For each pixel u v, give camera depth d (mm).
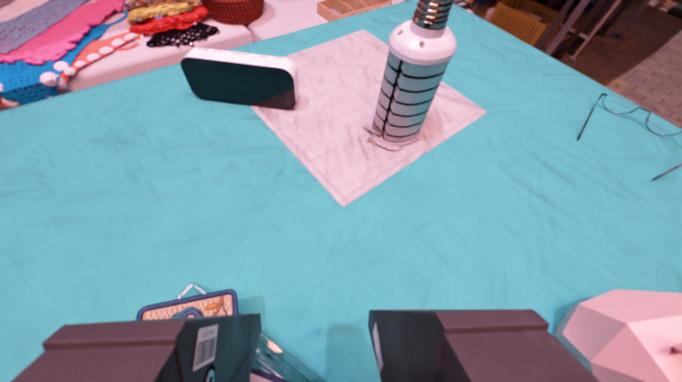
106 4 837
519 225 356
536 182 398
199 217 329
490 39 621
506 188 388
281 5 938
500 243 339
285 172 375
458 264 320
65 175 347
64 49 688
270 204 346
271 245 316
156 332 57
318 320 277
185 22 805
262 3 854
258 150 393
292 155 392
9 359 241
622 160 437
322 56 533
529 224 358
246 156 385
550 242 345
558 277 321
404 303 292
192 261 300
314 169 380
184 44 764
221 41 814
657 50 2592
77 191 336
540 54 601
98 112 410
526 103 500
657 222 375
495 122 465
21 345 247
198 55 387
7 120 389
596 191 397
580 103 512
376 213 350
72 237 304
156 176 356
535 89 527
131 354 54
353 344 267
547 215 368
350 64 525
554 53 2414
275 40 554
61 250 296
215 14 820
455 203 367
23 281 276
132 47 740
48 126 388
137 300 274
